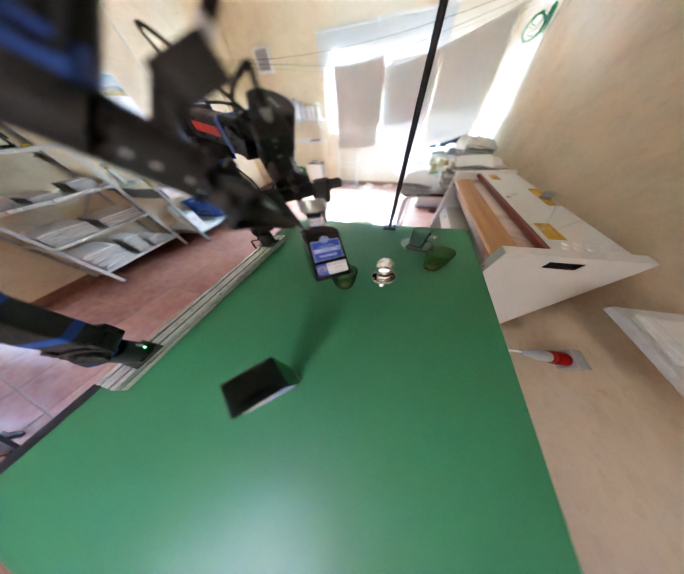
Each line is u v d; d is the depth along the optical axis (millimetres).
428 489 259
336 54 2487
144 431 327
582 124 905
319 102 3012
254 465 287
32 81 91
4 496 277
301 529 240
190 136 384
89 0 86
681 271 501
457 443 292
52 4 75
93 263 1706
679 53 613
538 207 809
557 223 698
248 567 222
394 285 562
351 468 278
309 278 609
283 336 453
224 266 2042
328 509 251
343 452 292
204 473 283
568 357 681
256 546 232
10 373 1254
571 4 1193
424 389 351
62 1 74
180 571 222
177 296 1726
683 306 484
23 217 1536
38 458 308
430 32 2123
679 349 350
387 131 2264
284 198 289
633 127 691
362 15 2173
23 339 236
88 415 350
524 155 1296
